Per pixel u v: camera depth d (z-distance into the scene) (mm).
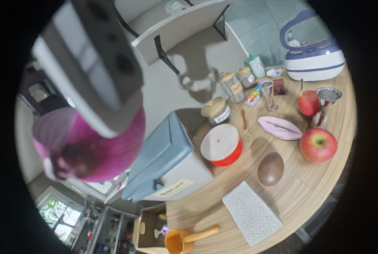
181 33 246
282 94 185
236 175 179
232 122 331
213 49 366
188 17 158
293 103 139
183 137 135
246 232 54
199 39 332
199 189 222
